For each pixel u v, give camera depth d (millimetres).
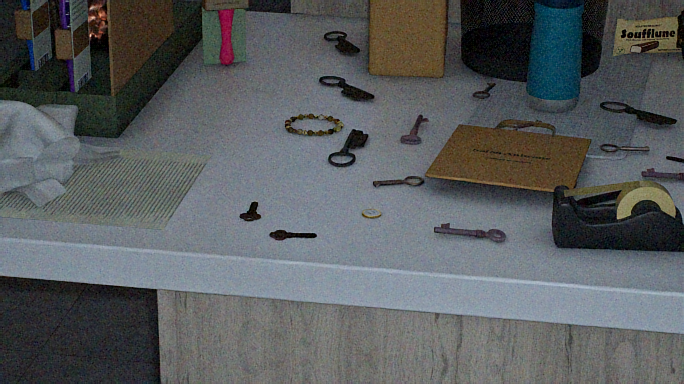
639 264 1655
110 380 2868
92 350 2976
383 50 2234
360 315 1679
